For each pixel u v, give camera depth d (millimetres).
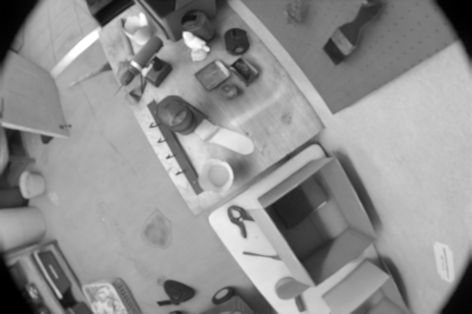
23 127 1091
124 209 1731
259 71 892
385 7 262
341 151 875
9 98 968
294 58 715
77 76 1782
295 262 757
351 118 667
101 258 1711
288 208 973
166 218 1729
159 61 787
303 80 817
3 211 1166
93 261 1709
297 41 624
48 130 1419
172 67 877
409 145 455
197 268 1712
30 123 1189
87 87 1776
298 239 987
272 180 1002
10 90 992
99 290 1592
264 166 876
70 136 1757
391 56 333
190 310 1694
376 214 842
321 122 883
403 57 304
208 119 883
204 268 1712
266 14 662
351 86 528
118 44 900
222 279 1708
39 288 1176
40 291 1175
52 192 1735
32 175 1538
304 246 986
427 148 391
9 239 1106
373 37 345
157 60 769
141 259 1714
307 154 1007
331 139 903
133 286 1701
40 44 1811
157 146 879
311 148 1008
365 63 421
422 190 471
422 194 477
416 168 464
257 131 881
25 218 1424
